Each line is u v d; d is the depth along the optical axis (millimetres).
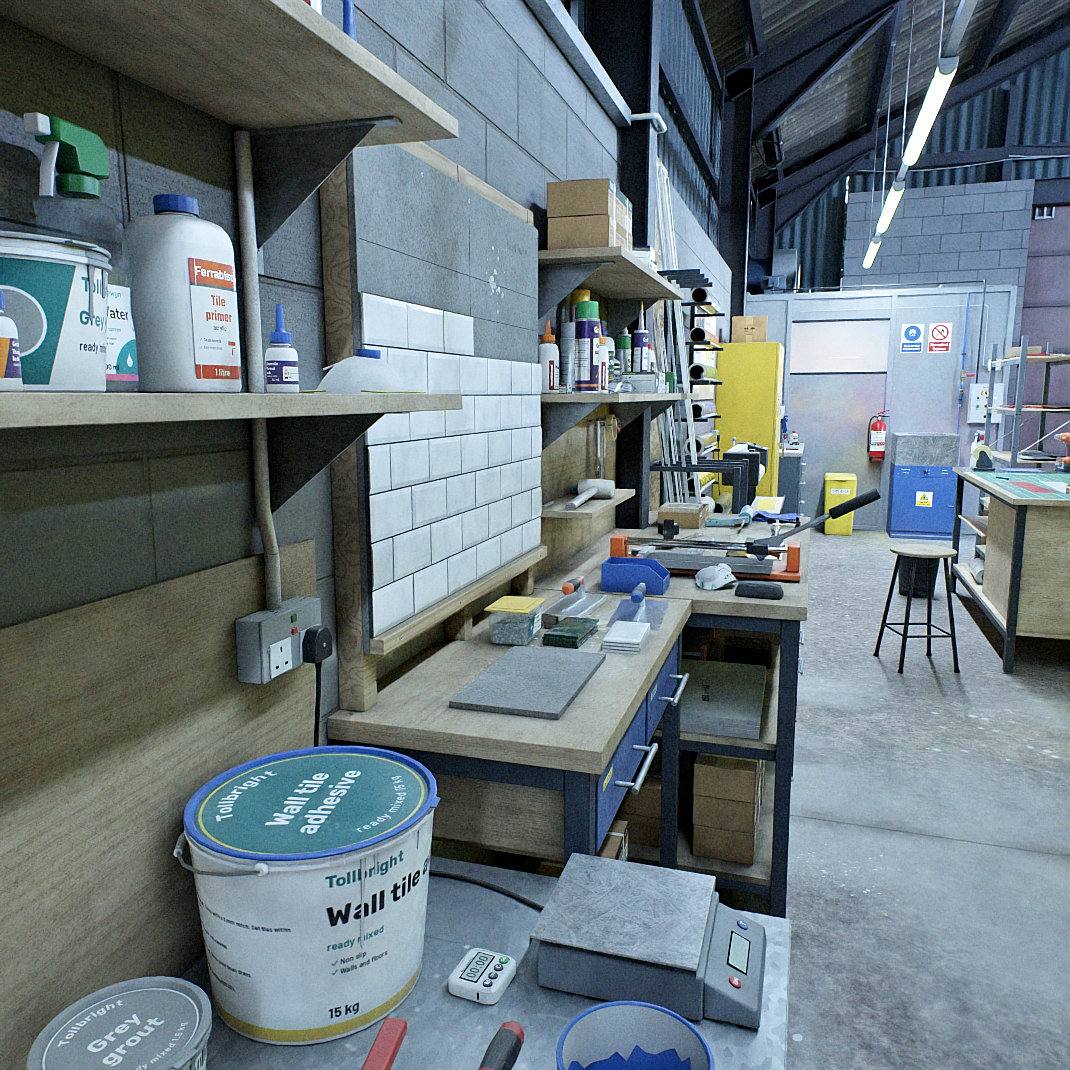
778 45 7163
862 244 11345
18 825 859
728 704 2423
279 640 1189
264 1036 983
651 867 1201
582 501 2400
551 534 2569
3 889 847
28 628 857
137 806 1009
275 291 1235
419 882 1041
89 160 832
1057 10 10154
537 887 1287
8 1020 863
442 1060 959
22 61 840
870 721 3827
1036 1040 1967
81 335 696
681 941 1041
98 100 927
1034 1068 1888
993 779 3264
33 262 656
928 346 8728
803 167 11459
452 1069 946
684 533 3274
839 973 2177
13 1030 869
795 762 3400
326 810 1038
